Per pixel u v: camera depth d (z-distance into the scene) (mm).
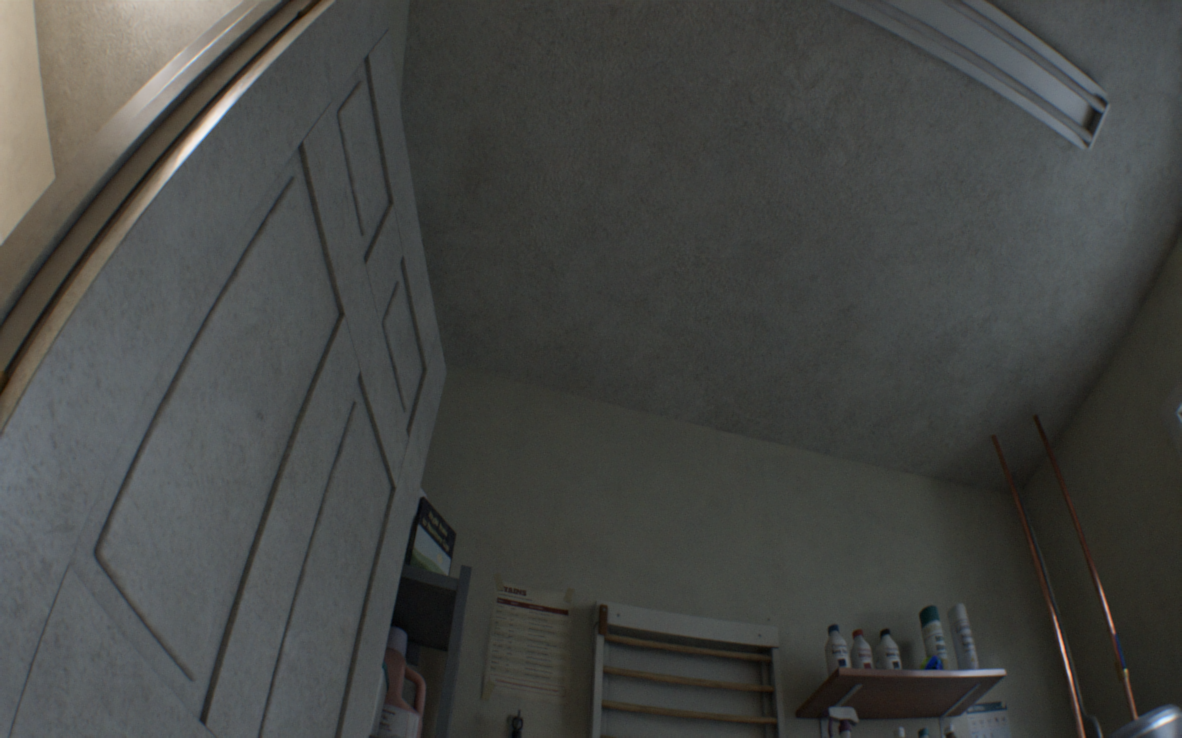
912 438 2240
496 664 1551
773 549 1980
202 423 609
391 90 1149
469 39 1529
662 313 1984
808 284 1891
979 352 1992
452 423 1998
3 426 323
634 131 1656
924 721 1669
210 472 621
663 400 2186
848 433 2237
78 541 411
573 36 1518
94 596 424
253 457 716
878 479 2286
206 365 618
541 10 1482
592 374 2136
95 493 429
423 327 1402
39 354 372
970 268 1808
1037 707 1747
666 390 2160
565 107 1627
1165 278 1685
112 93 1570
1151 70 1318
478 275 1938
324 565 904
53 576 365
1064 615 1979
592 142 1680
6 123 1377
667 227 1814
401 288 1267
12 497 327
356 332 1035
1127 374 1859
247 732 639
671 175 1722
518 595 1691
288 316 808
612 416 2177
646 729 1522
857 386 2109
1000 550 2195
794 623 1820
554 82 1589
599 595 1749
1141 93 1369
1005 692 1774
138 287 493
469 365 2142
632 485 2016
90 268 442
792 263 1854
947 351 1999
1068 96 1390
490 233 1854
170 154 579
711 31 1488
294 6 862
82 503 410
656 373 2120
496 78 1588
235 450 675
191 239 577
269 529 741
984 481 2371
